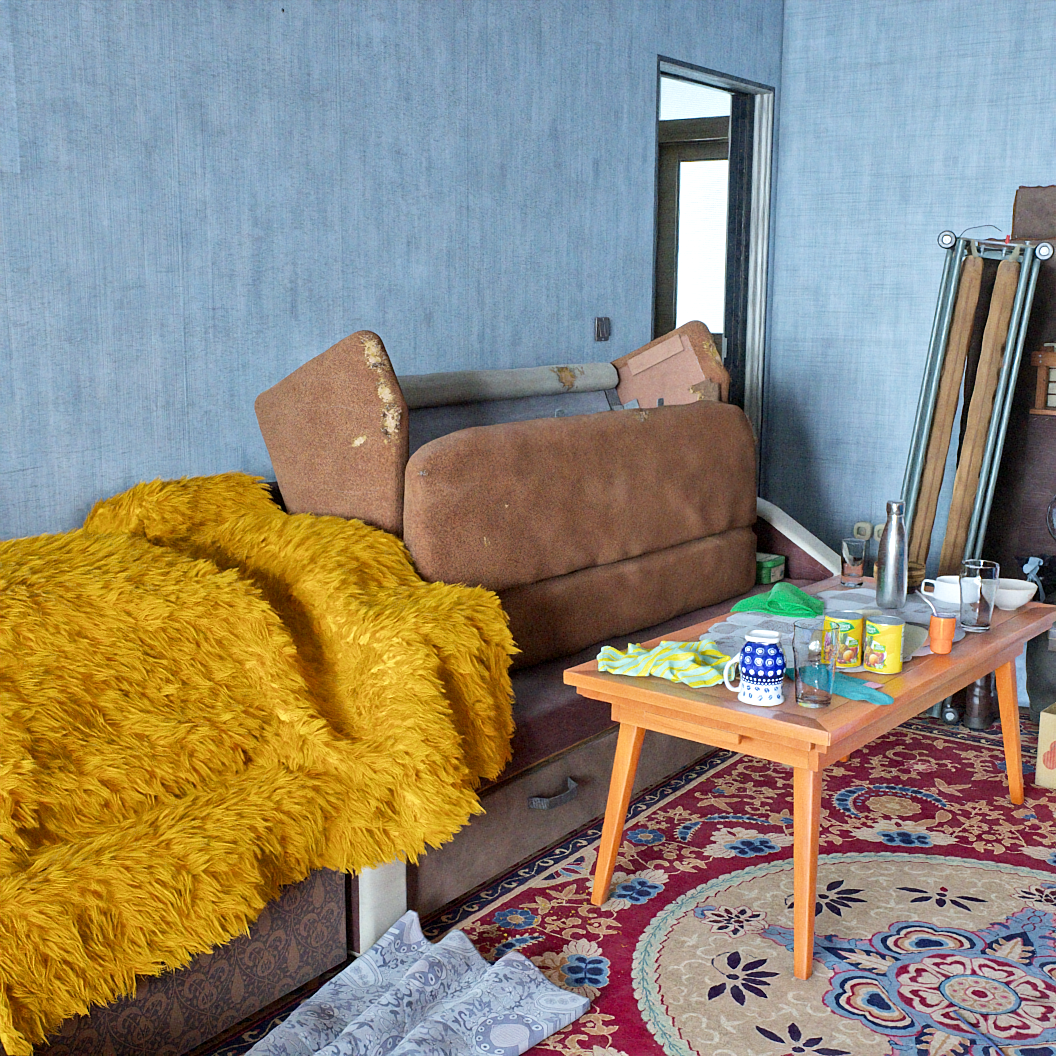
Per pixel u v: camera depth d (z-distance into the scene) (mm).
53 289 2808
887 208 5260
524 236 4132
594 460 3262
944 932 2697
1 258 2703
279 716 2389
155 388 3051
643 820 3251
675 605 3580
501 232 4036
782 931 2696
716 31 4963
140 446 3034
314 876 2384
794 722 2406
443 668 2565
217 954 2211
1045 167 4903
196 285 3115
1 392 2736
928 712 3994
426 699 2453
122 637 2246
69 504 2898
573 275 4373
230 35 3116
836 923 2732
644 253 4719
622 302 4636
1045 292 4821
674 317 6986
